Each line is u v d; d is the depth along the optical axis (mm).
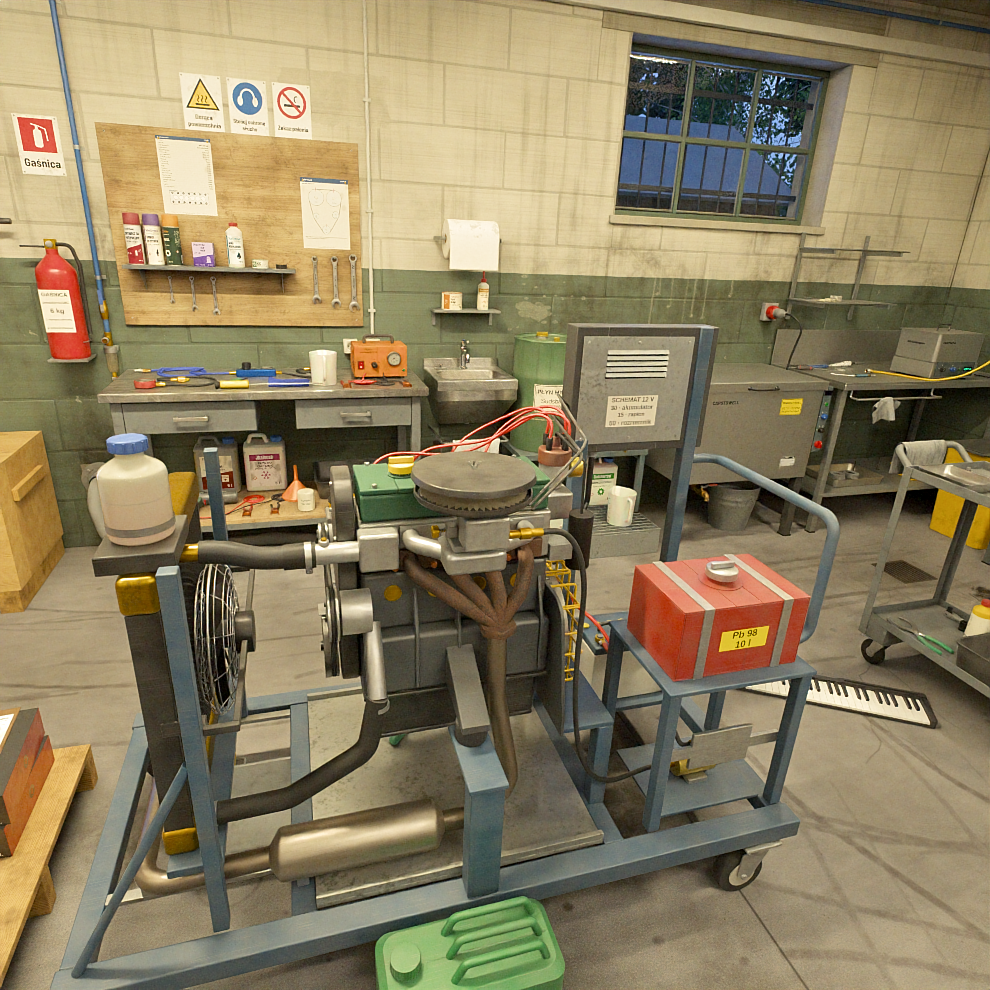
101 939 1282
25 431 2929
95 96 2621
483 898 1359
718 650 1425
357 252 3084
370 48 2824
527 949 1203
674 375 1784
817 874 1686
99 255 2817
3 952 1304
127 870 1152
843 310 3989
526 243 3310
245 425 2742
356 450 3447
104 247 2812
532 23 2964
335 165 2929
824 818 1856
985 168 3899
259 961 1245
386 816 1375
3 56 2501
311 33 2746
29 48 2514
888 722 2253
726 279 3695
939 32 3524
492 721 1427
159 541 1092
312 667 2406
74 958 1216
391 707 1467
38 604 2727
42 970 1392
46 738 1735
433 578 1321
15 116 2572
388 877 1361
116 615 2674
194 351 3058
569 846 1469
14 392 2912
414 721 1500
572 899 1594
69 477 3101
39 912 1497
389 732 1496
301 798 1322
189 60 2664
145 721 1139
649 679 1963
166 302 2936
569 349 1719
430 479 1149
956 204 3945
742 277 3719
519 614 1489
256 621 2675
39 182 2670
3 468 2551
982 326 3976
